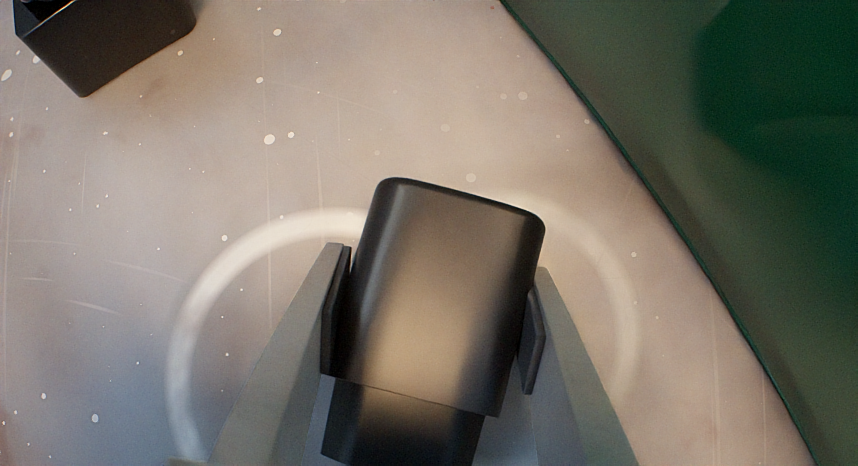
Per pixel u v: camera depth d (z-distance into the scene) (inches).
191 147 6.08
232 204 6.18
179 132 6.06
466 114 6.61
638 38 4.89
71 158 5.80
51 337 5.77
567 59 6.41
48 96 5.70
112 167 5.91
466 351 5.44
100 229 5.89
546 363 5.07
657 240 6.95
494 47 6.67
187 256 6.09
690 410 6.99
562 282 6.76
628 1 4.61
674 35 4.47
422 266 5.38
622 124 6.43
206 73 6.10
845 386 5.49
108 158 5.90
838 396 5.70
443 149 6.56
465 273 5.44
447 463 5.71
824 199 4.27
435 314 5.40
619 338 6.86
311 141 6.32
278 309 6.26
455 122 6.59
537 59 6.75
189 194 6.09
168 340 6.05
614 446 3.93
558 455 4.42
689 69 4.63
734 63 4.13
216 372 6.14
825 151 3.92
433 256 5.40
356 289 5.37
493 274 5.49
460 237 5.44
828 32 3.14
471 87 6.62
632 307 6.89
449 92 6.58
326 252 5.61
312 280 5.09
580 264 6.80
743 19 3.70
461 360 5.43
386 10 6.46
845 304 4.80
